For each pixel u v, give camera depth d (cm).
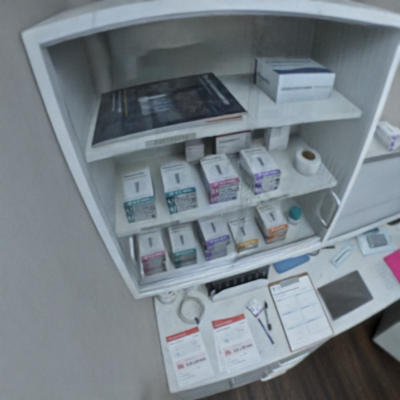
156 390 64.6
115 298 49.6
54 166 30.9
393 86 74.1
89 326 31.9
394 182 97.4
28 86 24.4
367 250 122.2
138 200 52.7
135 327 61.5
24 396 14.4
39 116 27.3
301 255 121.7
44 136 28.5
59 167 32.7
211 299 111.2
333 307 104.2
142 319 74.1
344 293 108.0
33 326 18.6
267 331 100.3
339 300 106.0
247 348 96.0
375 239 122.4
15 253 18.6
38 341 18.6
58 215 30.0
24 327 17.2
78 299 30.7
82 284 33.5
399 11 54.7
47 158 28.8
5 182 18.6
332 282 112.1
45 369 18.2
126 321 53.9
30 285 19.9
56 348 21.4
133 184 56.0
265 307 106.3
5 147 19.1
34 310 19.5
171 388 86.5
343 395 147.1
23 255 19.8
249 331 100.7
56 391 18.7
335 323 99.4
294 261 119.8
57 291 25.2
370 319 182.5
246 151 62.5
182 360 93.8
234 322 103.6
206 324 103.8
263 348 95.7
